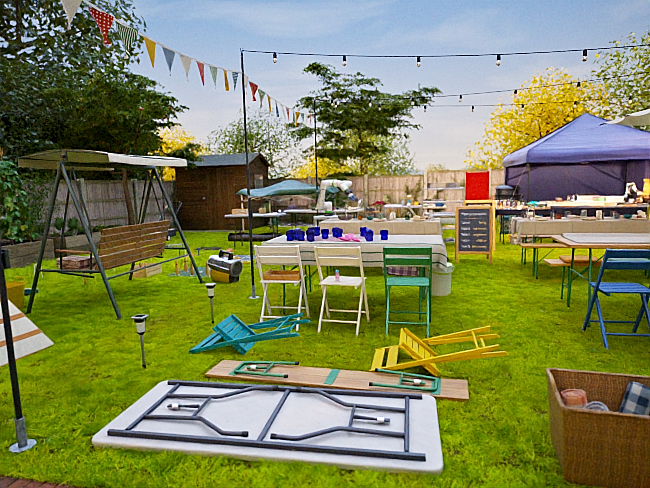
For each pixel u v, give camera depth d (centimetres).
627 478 194.4
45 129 1047.5
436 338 348.4
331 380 306.4
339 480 205.7
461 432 241.5
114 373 332.2
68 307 517.7
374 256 441.8
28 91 1012.6
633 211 905.4
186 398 283.3
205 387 298.2
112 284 639.3
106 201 1148.9
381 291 566.3
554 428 221.8
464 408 268.9
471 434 240.2
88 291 601.6
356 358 349.8
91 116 1120.4
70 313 490.5
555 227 623.2
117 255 524.0
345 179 1504.2
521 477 206.8
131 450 231.6
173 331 426.9
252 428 246.4
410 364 314.1
